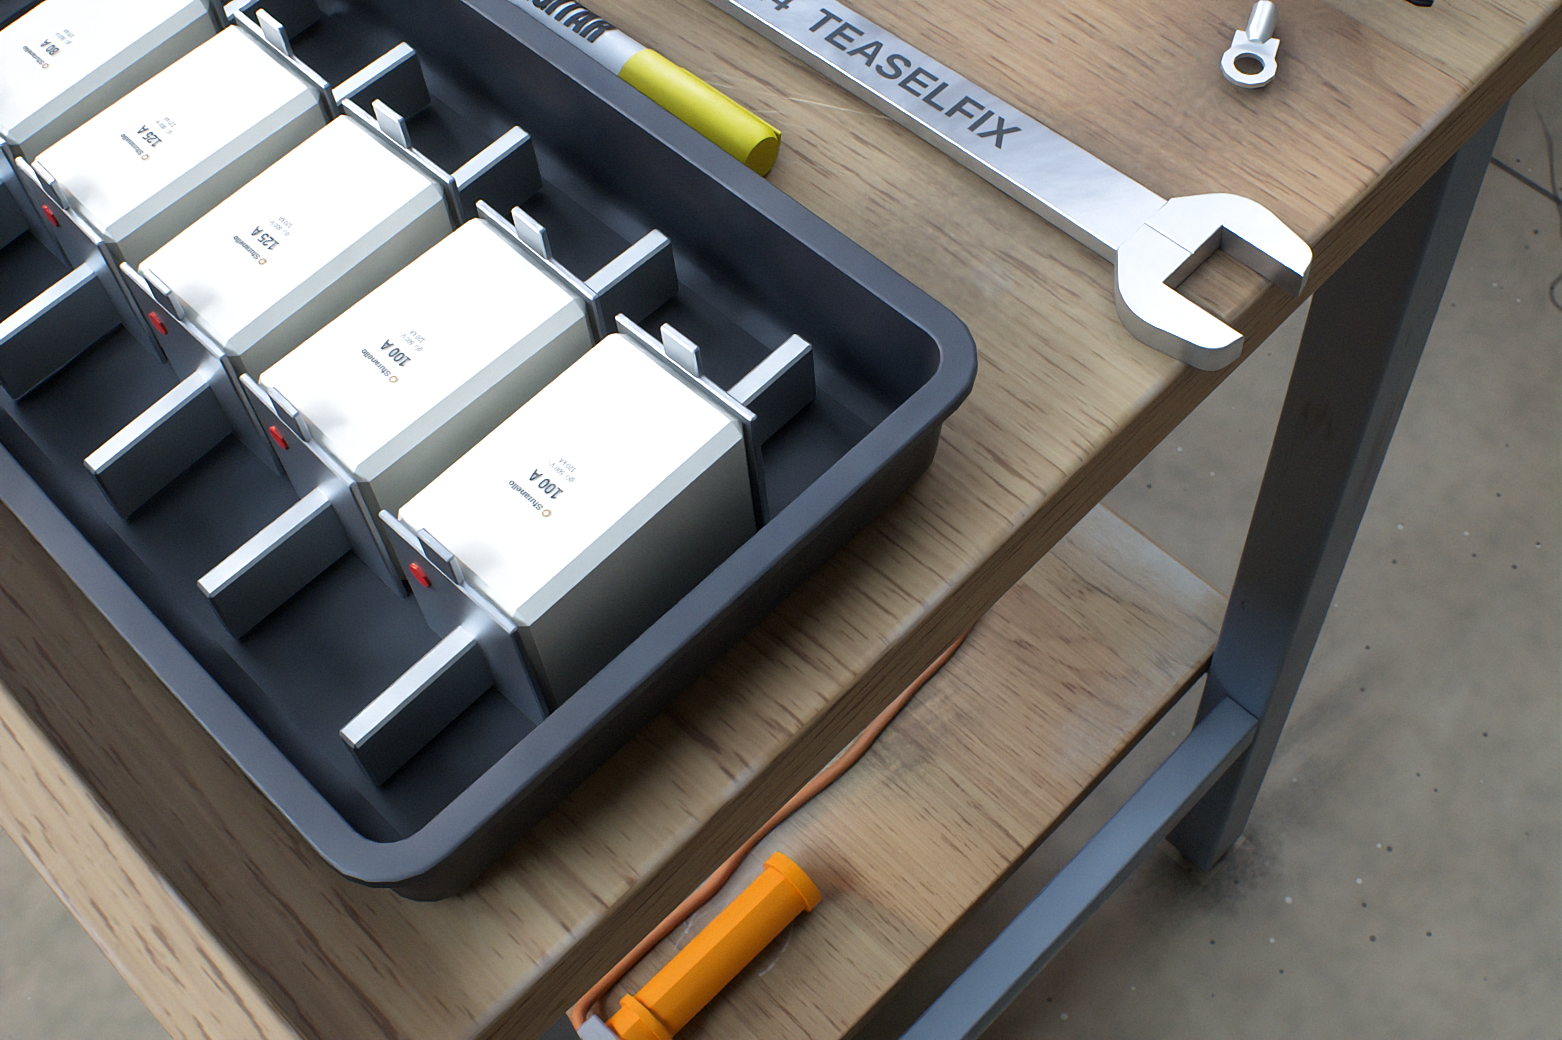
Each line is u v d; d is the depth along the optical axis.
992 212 0.474
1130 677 1.003
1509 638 1.294
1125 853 0.971
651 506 0.374
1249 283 0.459
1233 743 1.001
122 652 0.417
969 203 0.476
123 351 0.458
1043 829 0.960
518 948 0.376
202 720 0.362
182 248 0.415
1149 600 1.028
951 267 0.465
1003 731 0.990
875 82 0.490
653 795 0.393
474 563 0.367
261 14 0.441
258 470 0.437
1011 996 0.949
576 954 0.381
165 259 0.413
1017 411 0.441
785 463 0.431
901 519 0.427
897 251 0.469
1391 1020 1.154
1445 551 1.334
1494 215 1.501
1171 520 1.359
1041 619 1.025
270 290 0.407
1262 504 0.869
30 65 0.451
